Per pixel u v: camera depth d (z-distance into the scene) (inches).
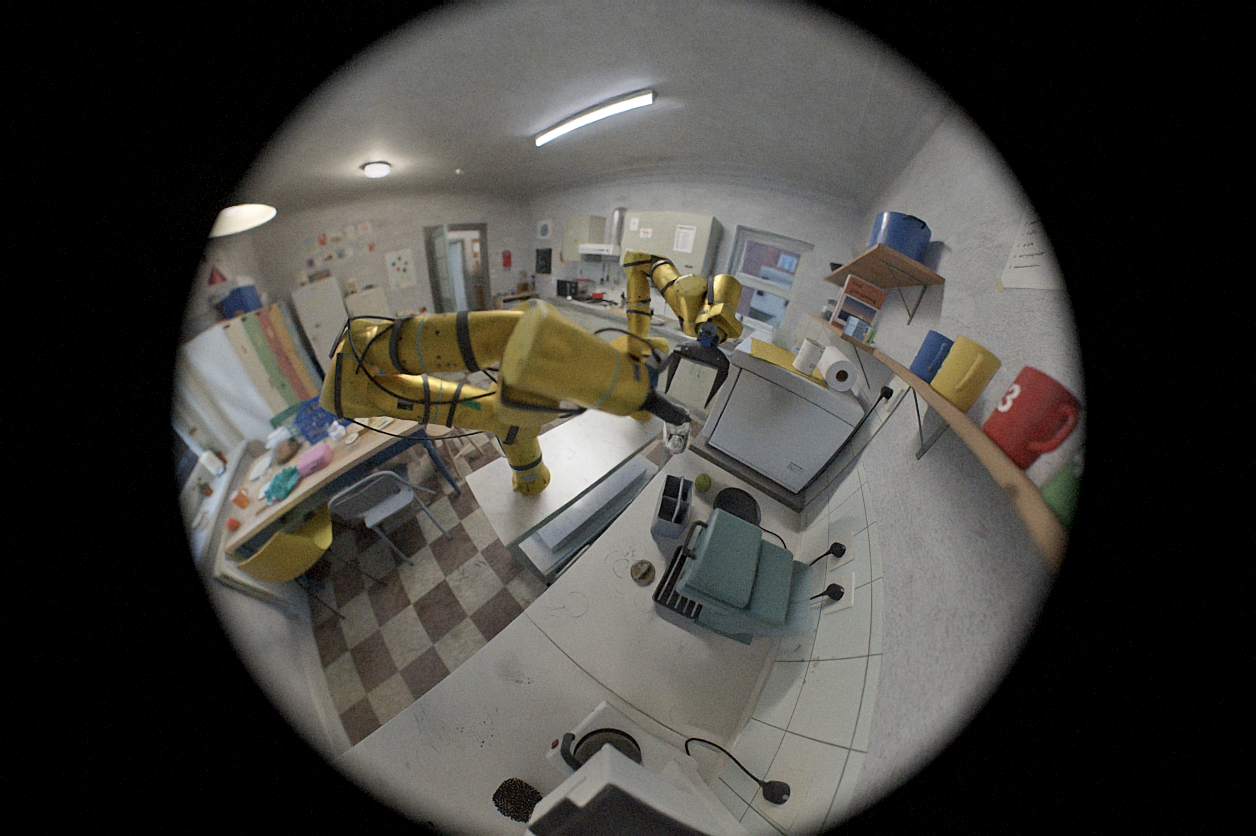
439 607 32.49
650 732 8.26
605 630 15.67
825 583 14.33
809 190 43.59
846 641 7.80
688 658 13.92
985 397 4.77
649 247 83.65
